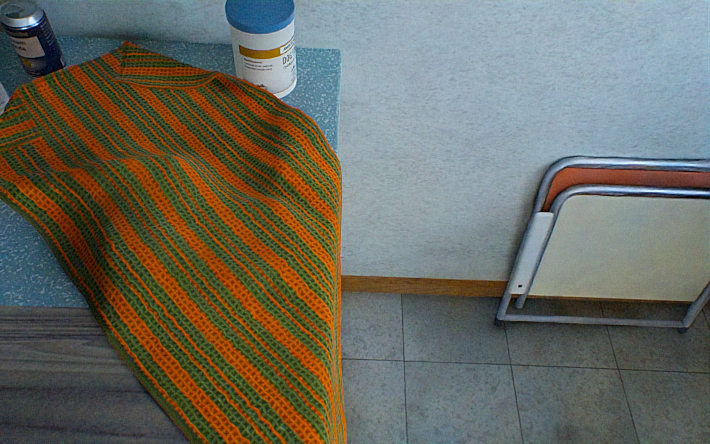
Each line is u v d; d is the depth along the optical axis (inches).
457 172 56.37
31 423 27.43
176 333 30.17
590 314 72.39
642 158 54.20
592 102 49.37
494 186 57.85
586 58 45.95
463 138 52.84
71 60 42.83
